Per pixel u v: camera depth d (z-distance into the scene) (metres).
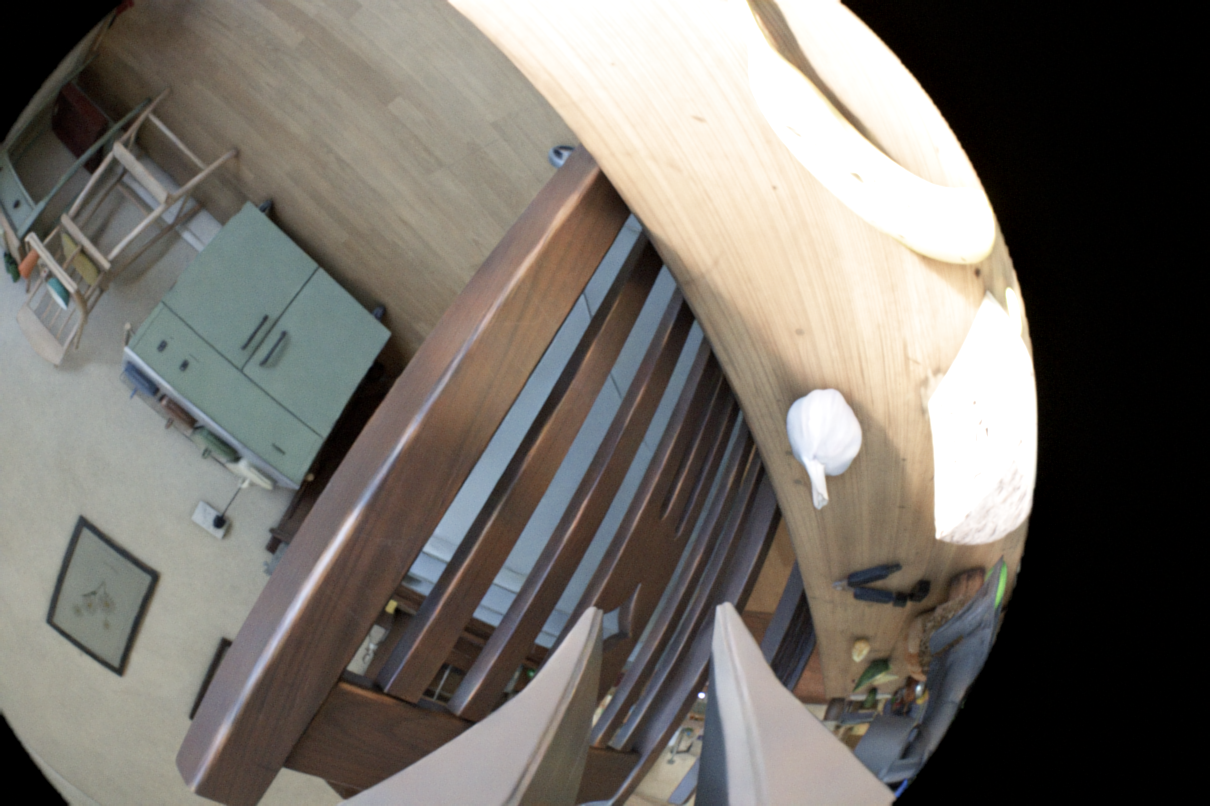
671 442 0.322
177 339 1.299
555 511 0.633
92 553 1.413
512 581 0.582
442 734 0.221
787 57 0.113
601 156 0.212
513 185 1.155
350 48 0.904
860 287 0.189
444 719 0.222
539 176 1.098
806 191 0.167
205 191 1.631
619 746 0.353
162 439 1.677
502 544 0.237
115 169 1.409
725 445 0.374
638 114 0.182
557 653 0.074
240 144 1.333
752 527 0.453
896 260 0.159
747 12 0.097
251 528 1.920
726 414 0.374
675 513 0.334
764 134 0.156
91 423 1.458
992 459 0.105
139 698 1.444
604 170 0.221
